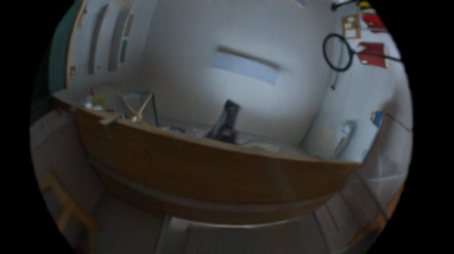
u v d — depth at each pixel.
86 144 0.314
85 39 0.330
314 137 1.998
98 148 0.314
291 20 1.236
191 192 0.382
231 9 1.252
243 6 1.209
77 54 0.326
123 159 0.324
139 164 0.327
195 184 0.356
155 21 1.284
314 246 0.345
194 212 0.480
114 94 1.219
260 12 1.244
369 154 0.568
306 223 0.589
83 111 0.234
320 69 1.607
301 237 0.470
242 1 1.155
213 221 0.543
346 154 1.097
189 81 1.850
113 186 0.463
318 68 1.605
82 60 0.439
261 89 1.894
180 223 0.622
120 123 0.257
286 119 2.137
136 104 1.895
